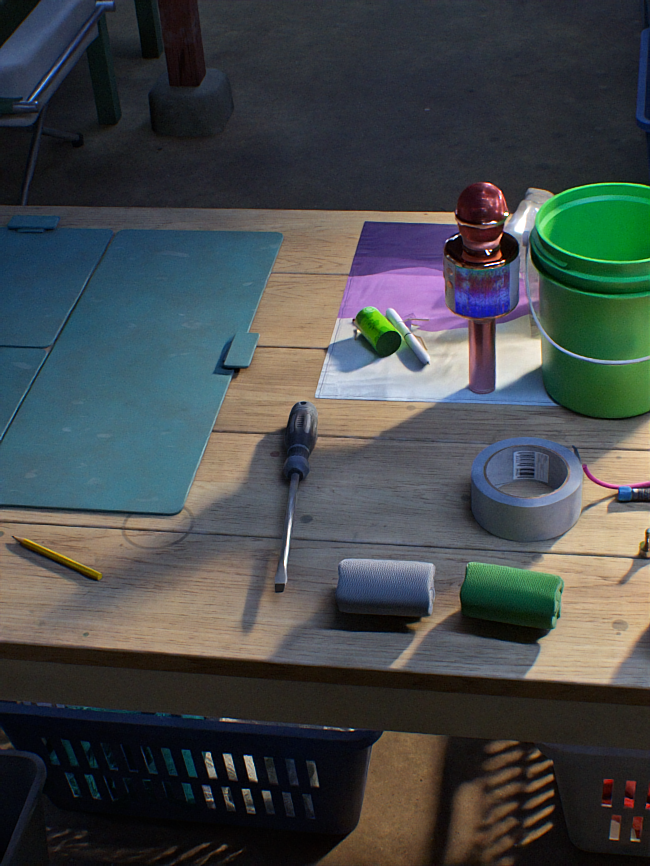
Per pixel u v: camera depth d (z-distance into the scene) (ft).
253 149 13.160
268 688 4.607
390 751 7.464
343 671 4.283
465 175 12.470
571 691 4.178
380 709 4.580
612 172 12.333
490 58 14.435
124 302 5.970
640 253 5.231
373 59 14.614
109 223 6.552
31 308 5.984
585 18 15.105
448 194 12.217
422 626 4.378
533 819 7.058
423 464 5.002
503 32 14.948
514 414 5.194
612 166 12.420
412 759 7.412
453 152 12.834
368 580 4.312
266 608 4.487
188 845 7.078
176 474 5.032
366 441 5.128
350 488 4.926
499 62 14.341
